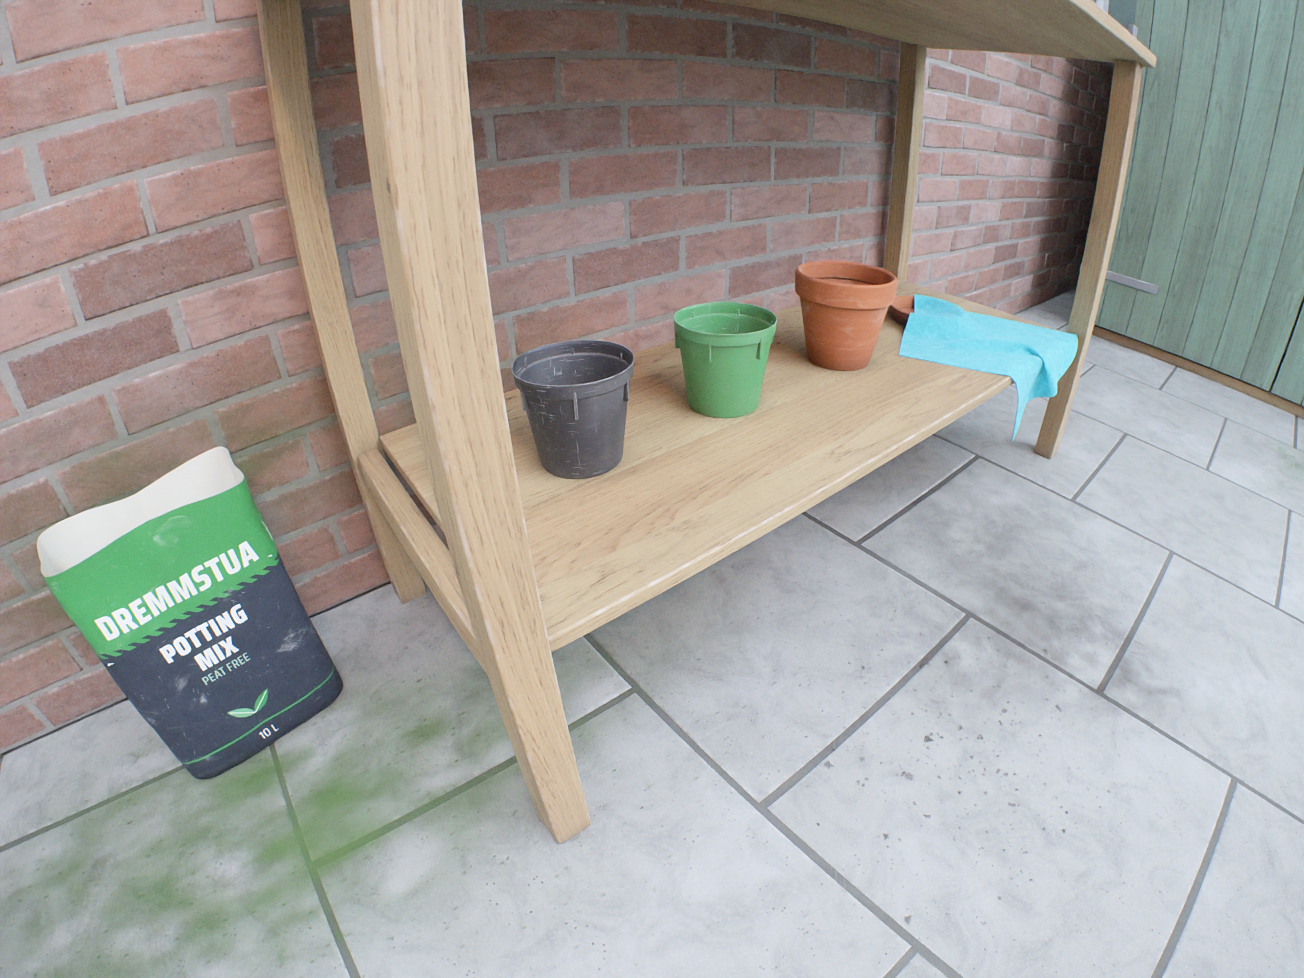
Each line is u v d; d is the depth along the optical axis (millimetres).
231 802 597
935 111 1340
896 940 492
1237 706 662
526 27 713
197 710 579
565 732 514
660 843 601
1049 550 988
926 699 748
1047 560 966
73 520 505
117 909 454
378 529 833
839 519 1086
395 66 230
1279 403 1505
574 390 601
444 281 293
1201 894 464
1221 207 1447
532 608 428
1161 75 1422
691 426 775
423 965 474
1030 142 1729
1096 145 2153
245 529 582
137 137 488
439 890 544
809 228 1235
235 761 634
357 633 855
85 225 487
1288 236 1309
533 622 434
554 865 577
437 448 337
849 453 715
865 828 604
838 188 1236
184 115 511
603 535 593
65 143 438
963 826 591
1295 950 380
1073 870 524
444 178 269
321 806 611
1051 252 2195
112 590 477
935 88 1305
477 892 546
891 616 880
